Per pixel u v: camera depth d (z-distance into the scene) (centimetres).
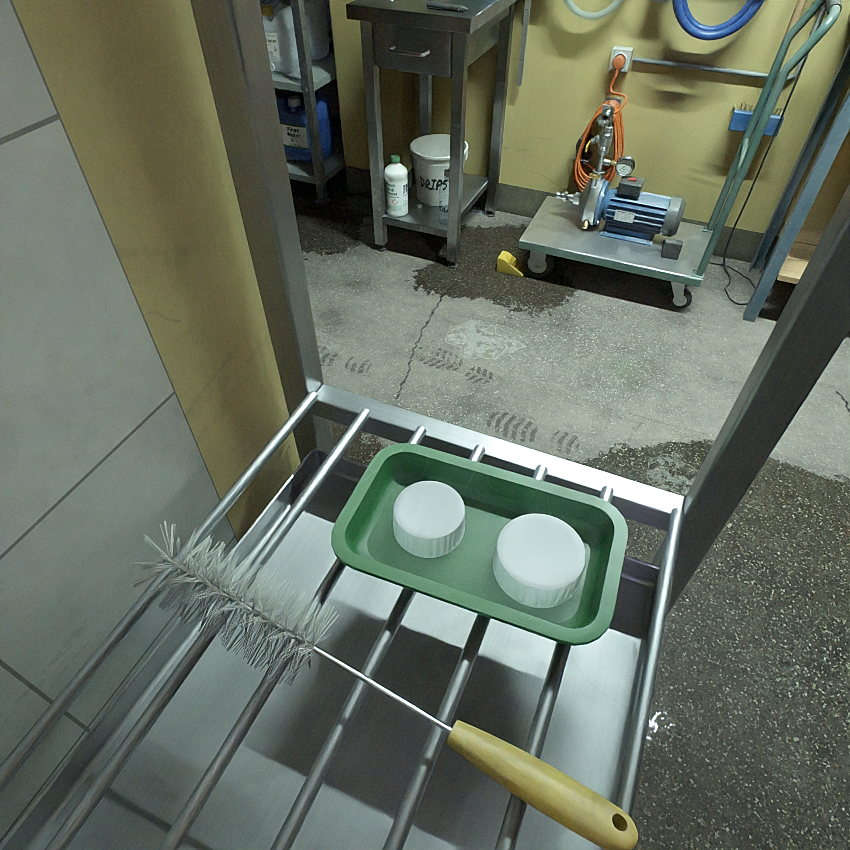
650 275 213.3
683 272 209.7
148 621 51.7
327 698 46.2
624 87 220.8
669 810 113.3
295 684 47.0
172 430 47.3
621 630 50.6
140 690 45.7
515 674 47.8
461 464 47.2
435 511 43.8
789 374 35.8
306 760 43.1
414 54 186.9
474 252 249.6
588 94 227.1
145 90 36.0
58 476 38.5
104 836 39.7
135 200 37.7
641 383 194.8
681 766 118.4
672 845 109.6
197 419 49.8
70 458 38.9
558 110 235.1
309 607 41.7
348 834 40.0
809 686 129.1
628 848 31.1
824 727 123.5
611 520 43.8
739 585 145.4
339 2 228.3
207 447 52.2
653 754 119.9
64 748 46.6
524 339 210.2
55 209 33.0
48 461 37.4
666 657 133.3
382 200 234.1
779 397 37.1
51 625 41.6
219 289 47.5
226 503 47.8
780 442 177.4
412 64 193.6
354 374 197.4
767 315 220.2
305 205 277.2
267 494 64.5
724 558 150.5
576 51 219.2
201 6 35.1
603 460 172.4
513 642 49.7
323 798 41.5
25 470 36.1
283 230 45.5
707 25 193.0
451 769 42.9
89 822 40.3
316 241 255.2
